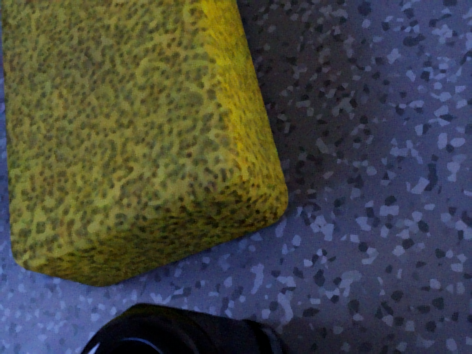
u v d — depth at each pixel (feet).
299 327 0.472
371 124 0.498
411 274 0.445
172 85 0.463
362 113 0.505
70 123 0.502
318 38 0.550
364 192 0.482
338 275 0.471
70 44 0.534
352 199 0.485
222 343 0.340
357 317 0.454
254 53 0.578
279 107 0.545
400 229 0.460
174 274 0.540
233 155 0.421
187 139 0.439
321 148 0.513
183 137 0.442
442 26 0.497
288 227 0.503
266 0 0.592
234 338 0.356
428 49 0.496
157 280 0.547
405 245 0.454
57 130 0.506
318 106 0.527
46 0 0.571
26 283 0.620
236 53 0.517
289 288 0.486
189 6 0.482
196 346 0.325
